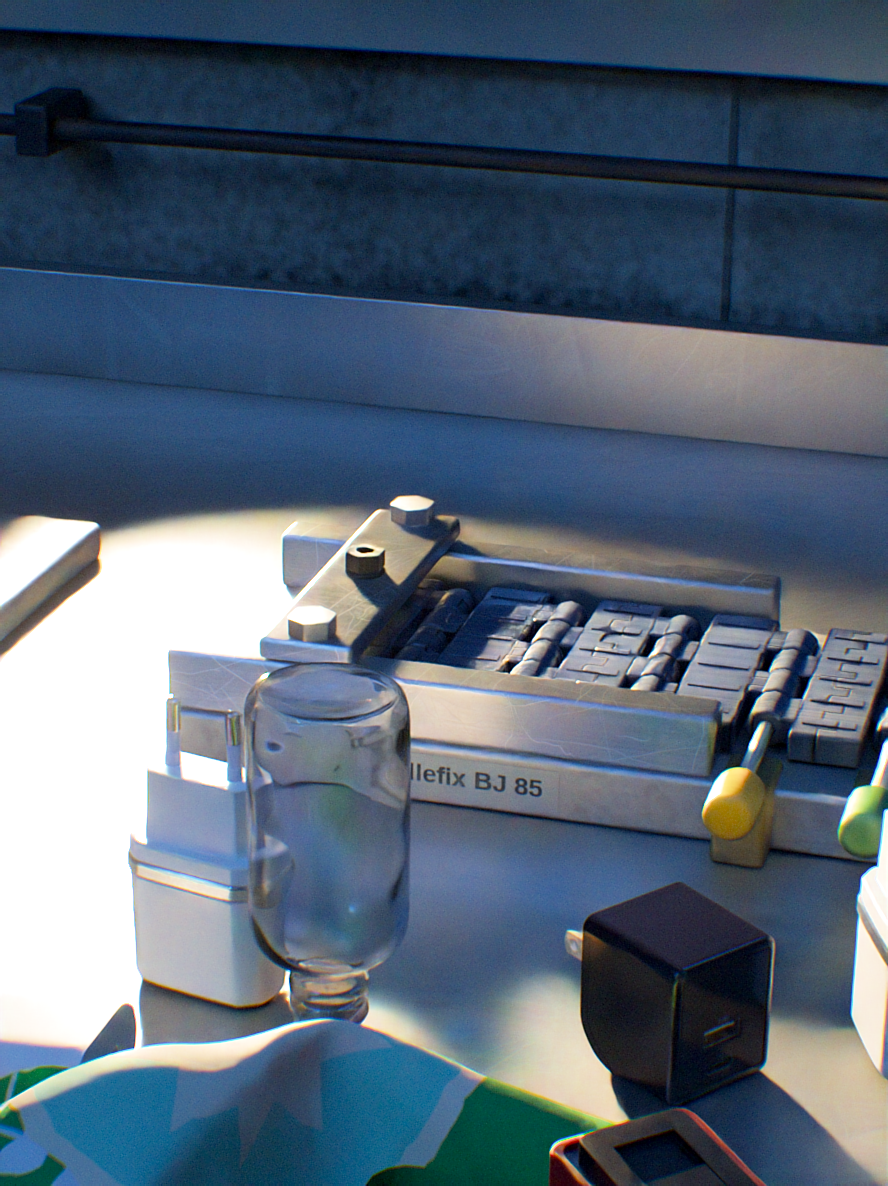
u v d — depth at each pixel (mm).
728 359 1085
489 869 738
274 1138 513
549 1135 500
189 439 1092
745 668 797
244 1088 498
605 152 1091
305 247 1145
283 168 1135
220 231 1154
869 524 1006
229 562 960
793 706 772
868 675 795
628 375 1100
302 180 1134
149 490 1032
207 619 908
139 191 1158
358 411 1131
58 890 722
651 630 826
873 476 1060
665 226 1096
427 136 1111
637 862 743
